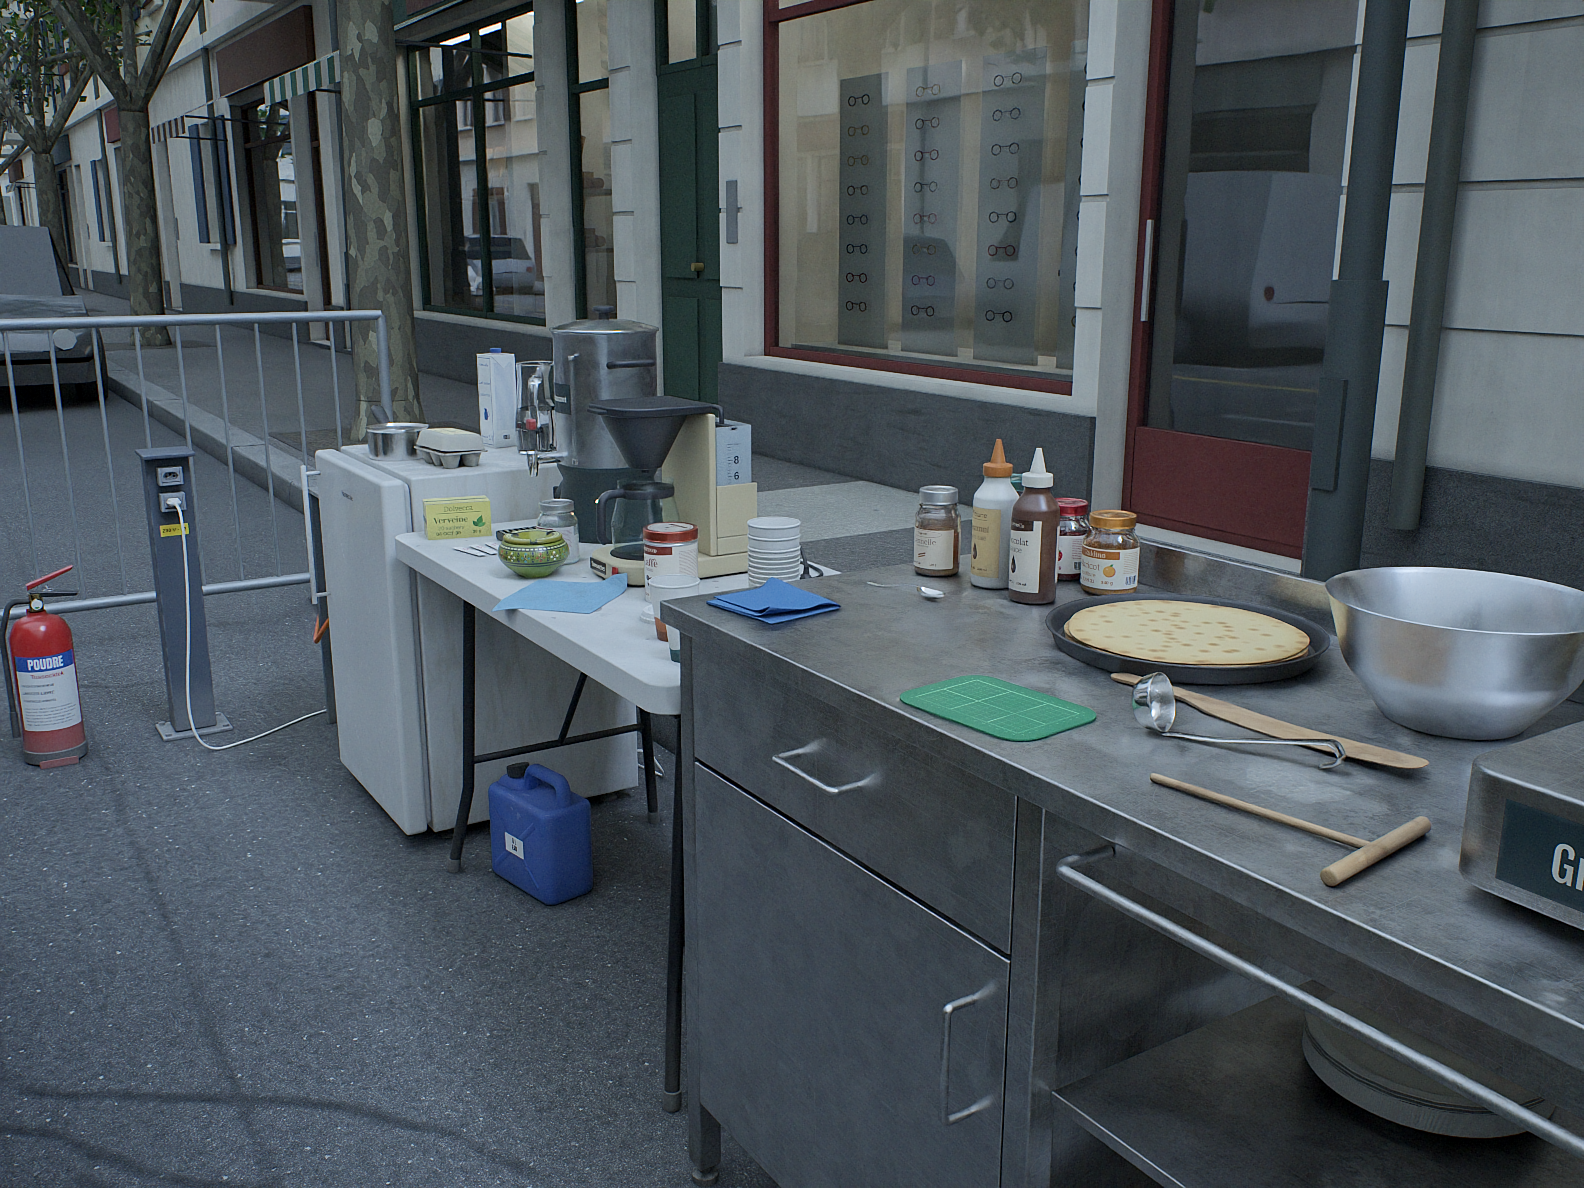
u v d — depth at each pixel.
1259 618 1.671
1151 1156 1.259
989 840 1.340
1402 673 1.295
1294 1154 1.262
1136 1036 1.471
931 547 1.947
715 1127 2.010
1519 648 1.235
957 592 1.874
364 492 3.030
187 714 3.858
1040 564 1.795
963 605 1.807
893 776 1.463
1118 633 1.605
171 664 3.808
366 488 3.012
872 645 1.627
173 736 3.825
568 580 2.522
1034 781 1.239
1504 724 1.296
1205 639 1.582
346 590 3.272
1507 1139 1.284
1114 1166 1.498
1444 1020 0.947
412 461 3.162
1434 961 0.921
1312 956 1.034
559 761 3.281
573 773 3.309
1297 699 1.439
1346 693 1.459
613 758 3.360
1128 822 1.146
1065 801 1.208
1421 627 1.259
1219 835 1.109
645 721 3.169
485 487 3.039
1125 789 1.202
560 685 3.241
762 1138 1.830
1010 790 1.269
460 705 3.115
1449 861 1.064
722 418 2.532
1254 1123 1.307
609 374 2.748
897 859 1.478
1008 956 1.351
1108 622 1.652
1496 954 0.925
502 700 3.168
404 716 3.049
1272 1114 1.320
